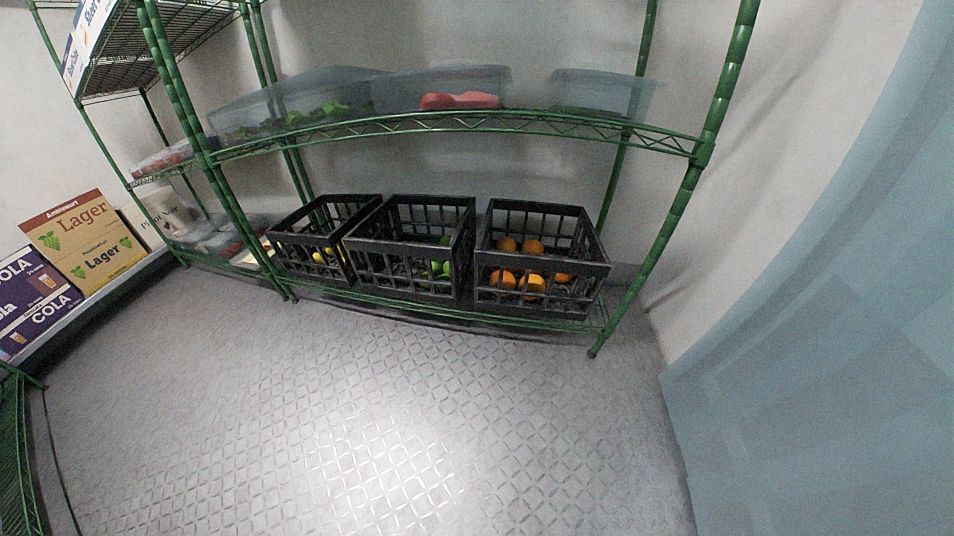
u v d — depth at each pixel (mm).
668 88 436
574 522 324
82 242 495
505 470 422
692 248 545
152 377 483
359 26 474
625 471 387
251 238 616
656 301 702
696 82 403
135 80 490
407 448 460
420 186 787
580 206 674
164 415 402
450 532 324
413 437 482
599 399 536
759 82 281
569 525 321
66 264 430
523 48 468
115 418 338
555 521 330
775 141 274
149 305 761
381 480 399
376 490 381
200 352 601
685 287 562
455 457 447
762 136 302
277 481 359
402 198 775
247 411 477
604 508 336
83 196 477
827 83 154
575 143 596
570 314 557
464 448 464
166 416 402
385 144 706
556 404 539
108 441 282
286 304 824
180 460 328
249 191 954
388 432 488
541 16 410
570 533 308
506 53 483
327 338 706
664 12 330
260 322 741
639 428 459
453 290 584
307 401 530
